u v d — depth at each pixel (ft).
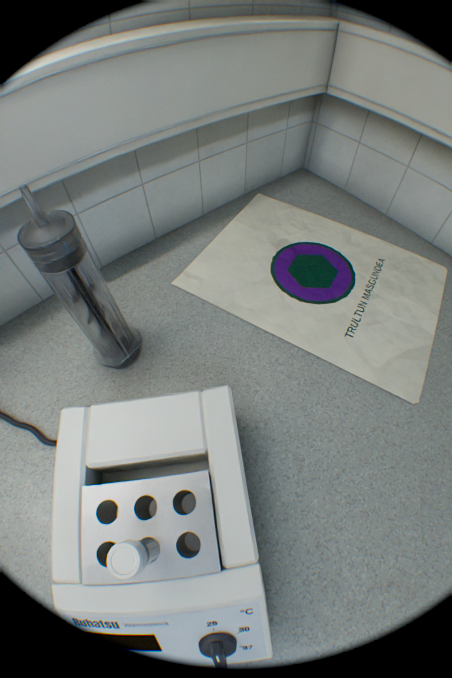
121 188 1.264
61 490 0.679
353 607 0.761
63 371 1.162
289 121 1.661
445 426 1.072
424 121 1.167
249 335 1.277
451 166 1.330
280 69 1.164
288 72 1.201
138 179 1.291
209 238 1.611
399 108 1.213
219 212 1.739
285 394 1.136
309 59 1.216
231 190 1.740
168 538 0.626
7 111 0.663
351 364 1.206
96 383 1.140
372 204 1.810
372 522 0.897
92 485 0.741
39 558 0.801
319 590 0.792
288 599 0.779
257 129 1.549
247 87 1.130
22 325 1.276
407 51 1.012
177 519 0.648
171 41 0.822
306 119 1.741
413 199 1.587
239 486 0.703
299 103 1.610
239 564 0.616
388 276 1.486
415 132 1.367
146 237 1.545
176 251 1.550
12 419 1.027
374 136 1.545
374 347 1.255
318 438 1.048
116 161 1.165
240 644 0.581
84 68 0.724
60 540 0.617
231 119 1.397
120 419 0.784
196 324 1.302
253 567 0.609
